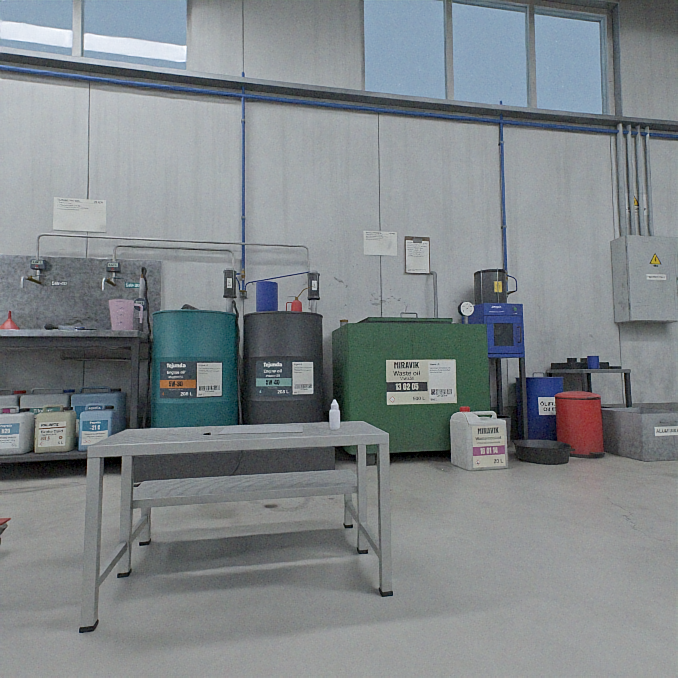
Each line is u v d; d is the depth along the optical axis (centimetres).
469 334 306.3
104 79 337.8
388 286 373.5
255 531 173.6
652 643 102.8
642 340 415.5
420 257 378.8
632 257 397.3
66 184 332.4
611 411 323.1
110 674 94.0
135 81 342.2
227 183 354.4
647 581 131.9
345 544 159.6
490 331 342.3
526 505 203.3
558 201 409.3
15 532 178.4
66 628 111.0
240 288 350.5
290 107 368.4
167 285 340.5
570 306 404.2
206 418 275.9
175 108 351.0
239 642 103.6
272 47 369.0
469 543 159.7
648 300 397.3
